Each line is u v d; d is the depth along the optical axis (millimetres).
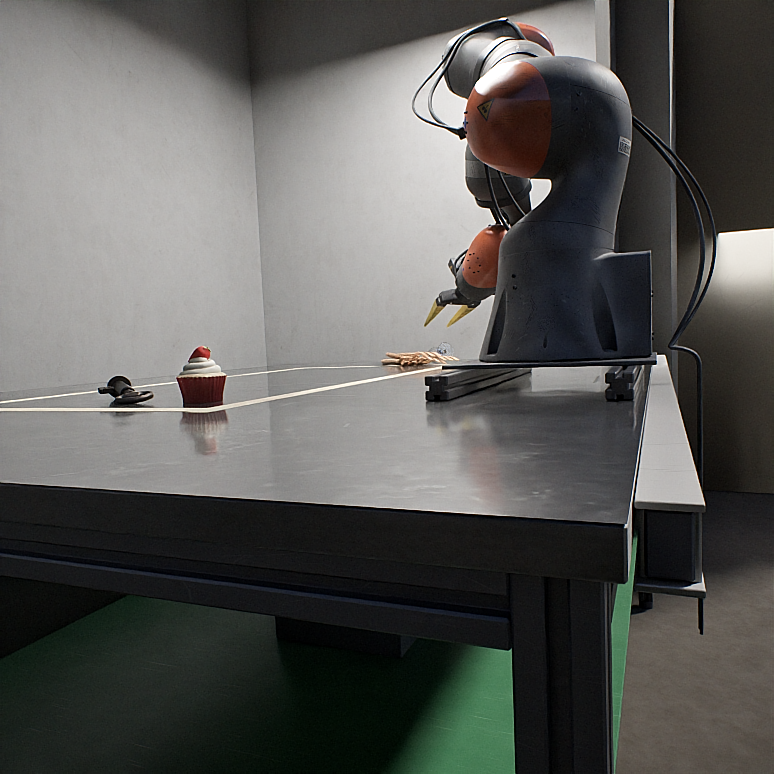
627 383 698
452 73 1246
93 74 1855
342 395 924
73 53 1795
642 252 906
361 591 327
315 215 2442
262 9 2460
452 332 2250
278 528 320
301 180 2454
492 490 321
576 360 903
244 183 2477
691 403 3363
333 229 2414
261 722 1069
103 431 627
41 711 1131
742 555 2404
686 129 3260
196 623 1465
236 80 2437
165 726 1070
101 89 1880
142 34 2021
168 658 1305
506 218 1507
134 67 1991
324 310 2462
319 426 594
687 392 3367
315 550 313
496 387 947
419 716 1067
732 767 1256
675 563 302
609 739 302
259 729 1050
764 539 2571
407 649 1292
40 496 384
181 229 2170
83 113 1824
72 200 1790
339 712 1088
